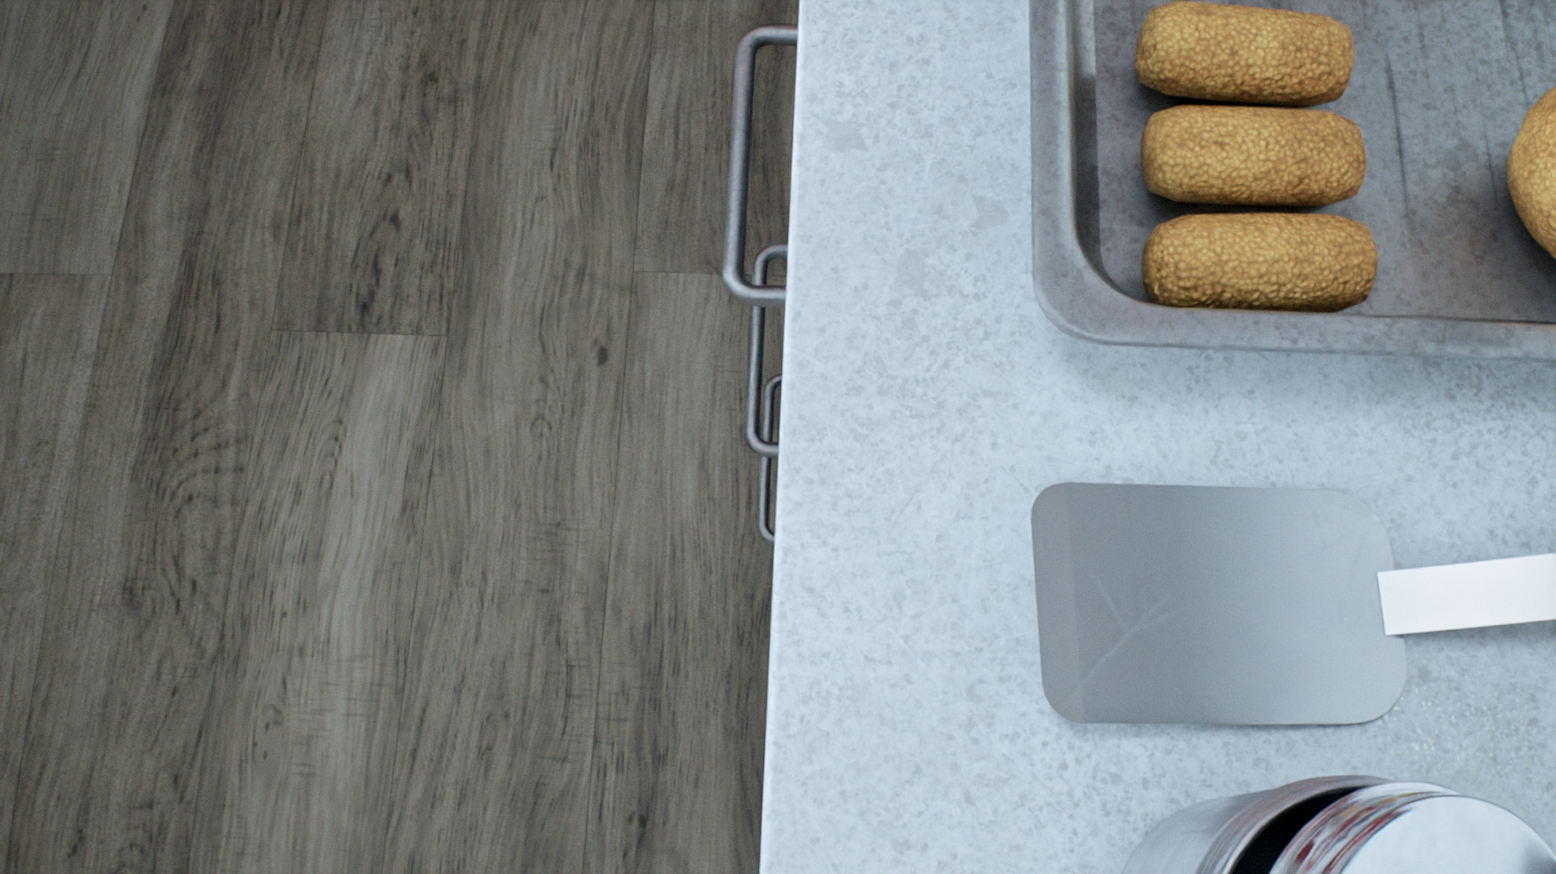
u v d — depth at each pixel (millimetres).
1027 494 442
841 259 468
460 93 1521
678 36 1538
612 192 1481
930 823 412
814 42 494
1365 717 415
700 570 1353
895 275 466
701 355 1422
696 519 1369
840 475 445
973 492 442
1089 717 404
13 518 1382
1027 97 485
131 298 1454
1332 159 440
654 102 1513
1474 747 415
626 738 1305
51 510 1384
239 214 1481
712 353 1422
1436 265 462
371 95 1522
